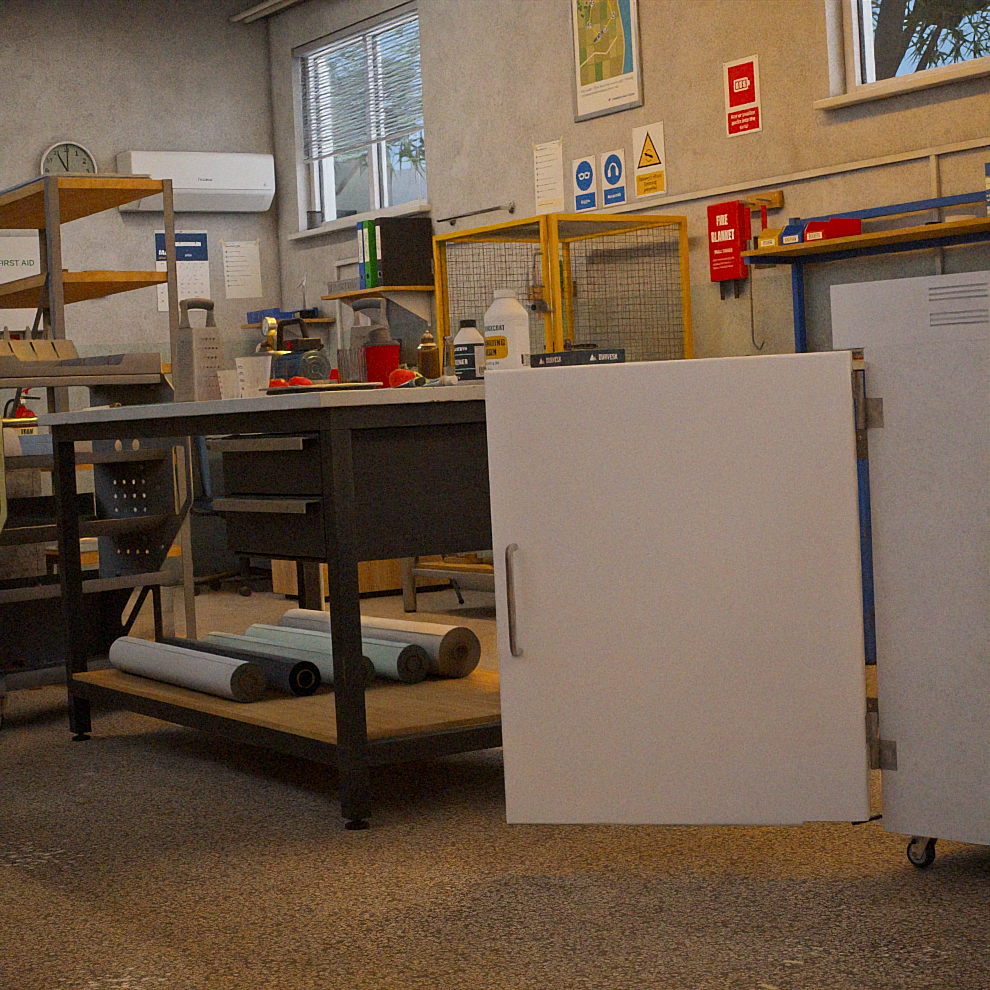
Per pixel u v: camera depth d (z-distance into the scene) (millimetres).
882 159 6606
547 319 7136
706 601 3310
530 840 3691
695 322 7536
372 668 4576
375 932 3076
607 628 3359
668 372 3308
